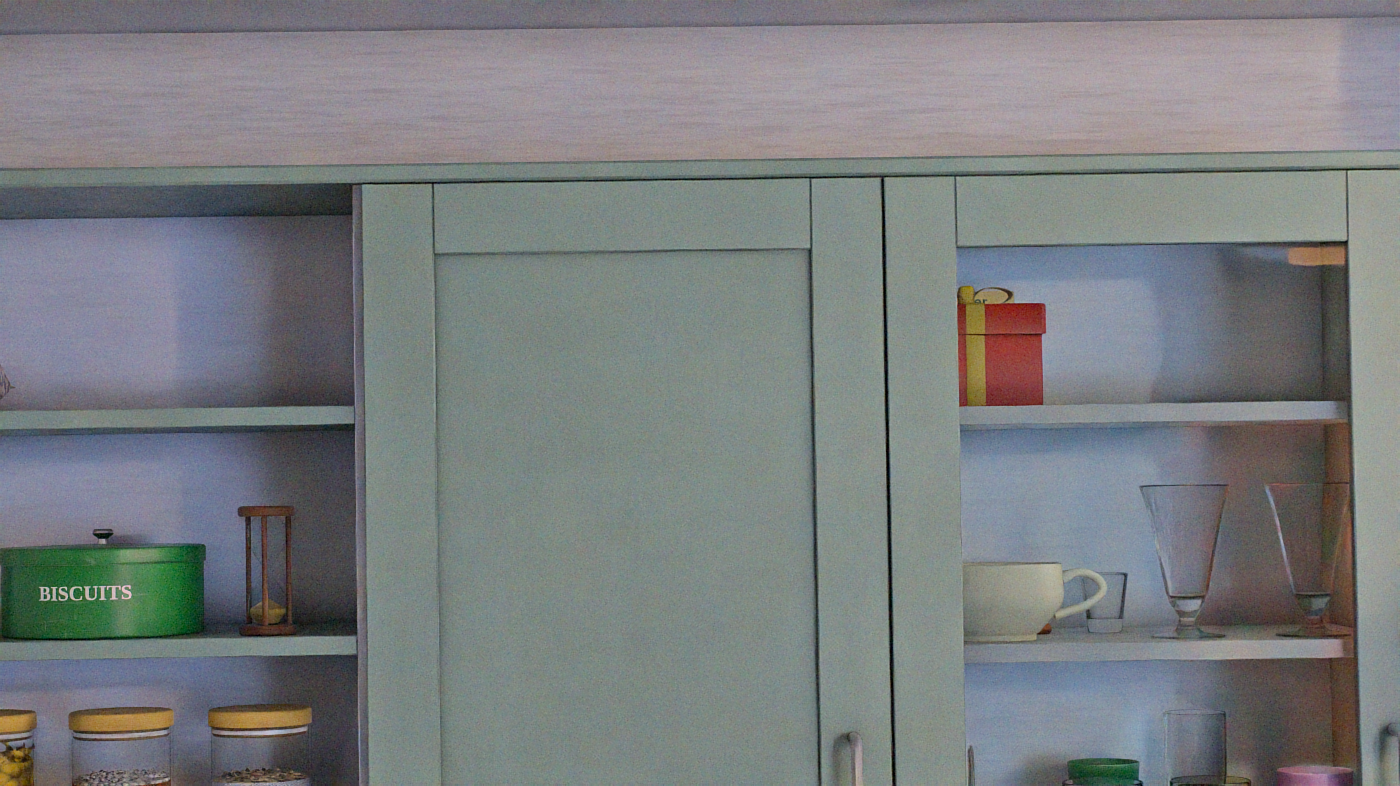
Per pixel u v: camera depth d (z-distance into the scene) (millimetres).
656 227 2644
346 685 2934
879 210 2649
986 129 2978
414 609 2627
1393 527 2650
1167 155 2657
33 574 2668
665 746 2635
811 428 2648
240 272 2945
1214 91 2985
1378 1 2890
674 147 2970
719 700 2638
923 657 2636
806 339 2651
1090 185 2655
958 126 2978
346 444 2942
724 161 2648
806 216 2648
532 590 2637
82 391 2937
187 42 2962
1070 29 2984
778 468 2646
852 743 2598
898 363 2645
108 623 2657
